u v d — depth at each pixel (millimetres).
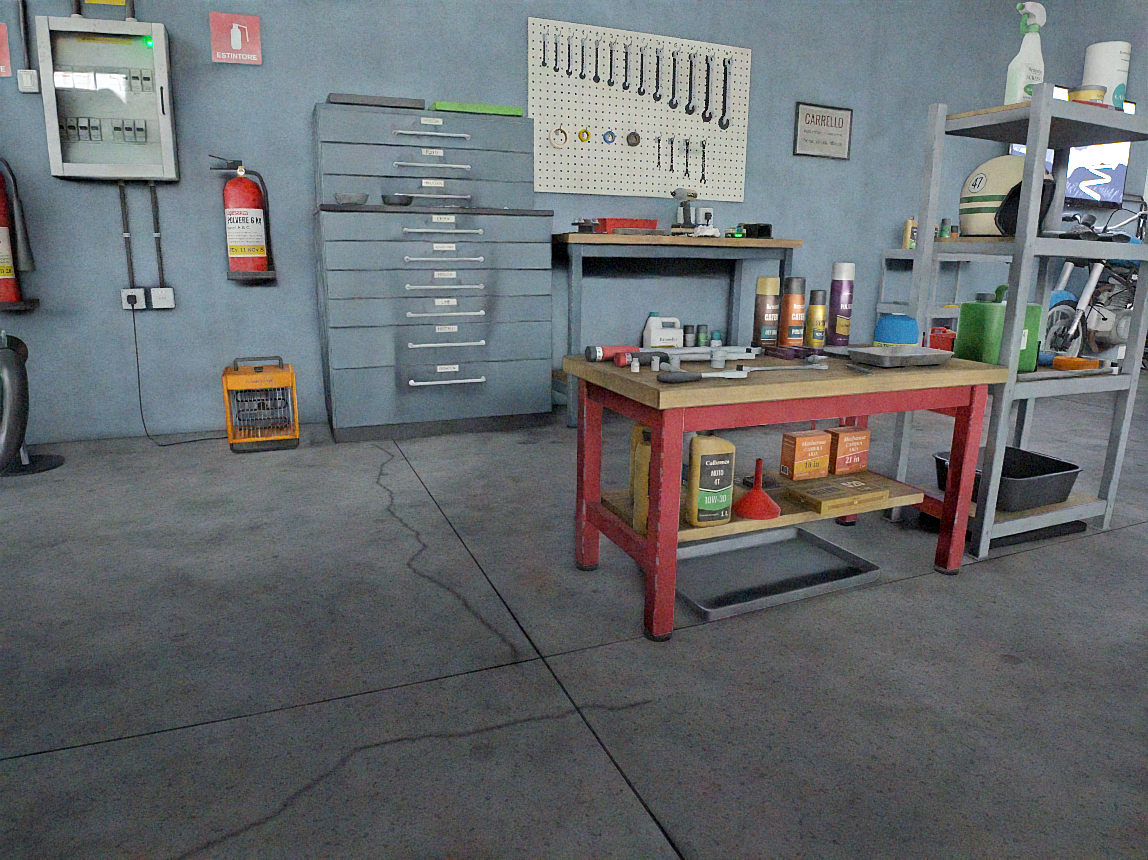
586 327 3953
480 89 3450
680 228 3670
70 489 2490
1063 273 4717
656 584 1530
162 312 3152
